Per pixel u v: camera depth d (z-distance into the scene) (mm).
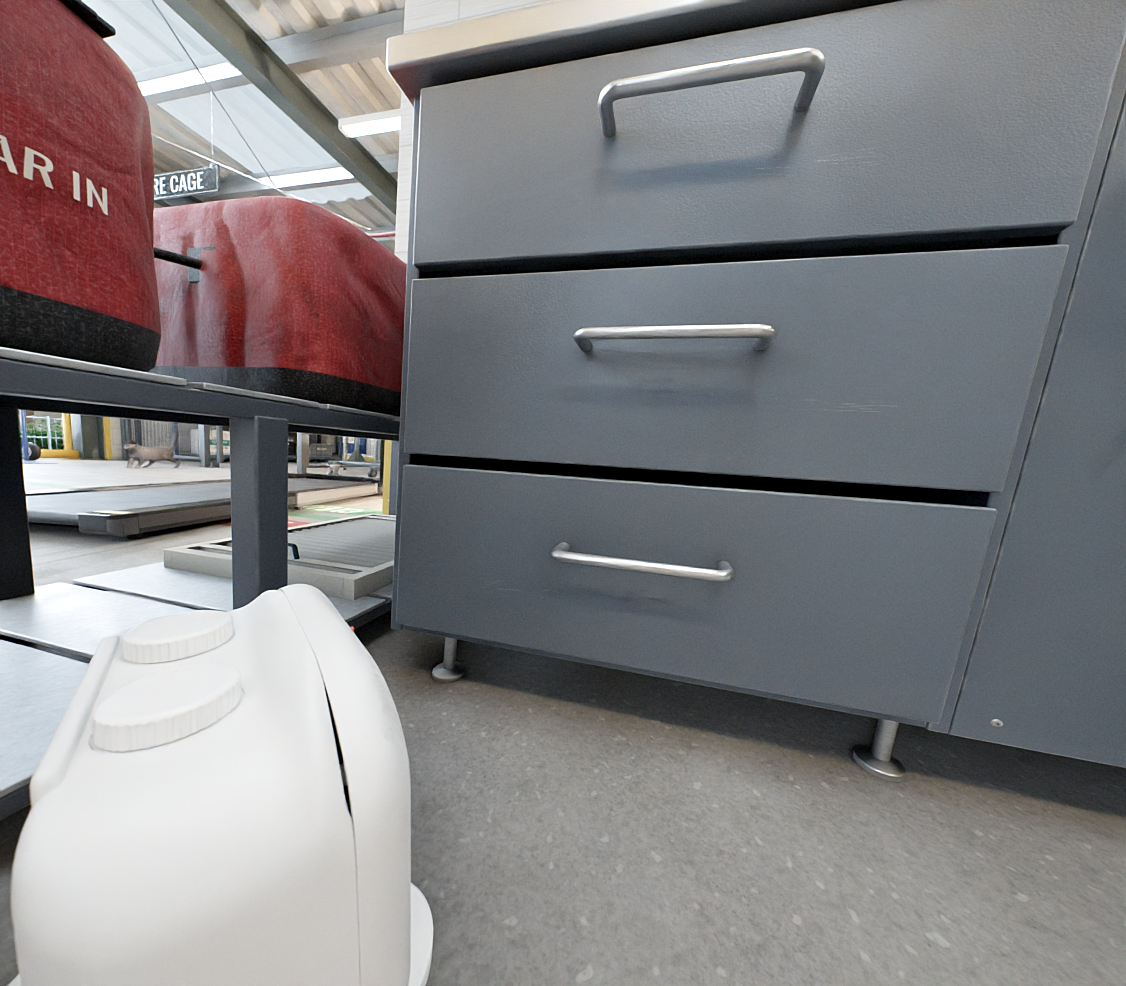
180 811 119
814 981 232
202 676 159
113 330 285
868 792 373
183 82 2834
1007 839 333
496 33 333
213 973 115
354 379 500
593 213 342
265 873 121
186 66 2783
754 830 326
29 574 534
